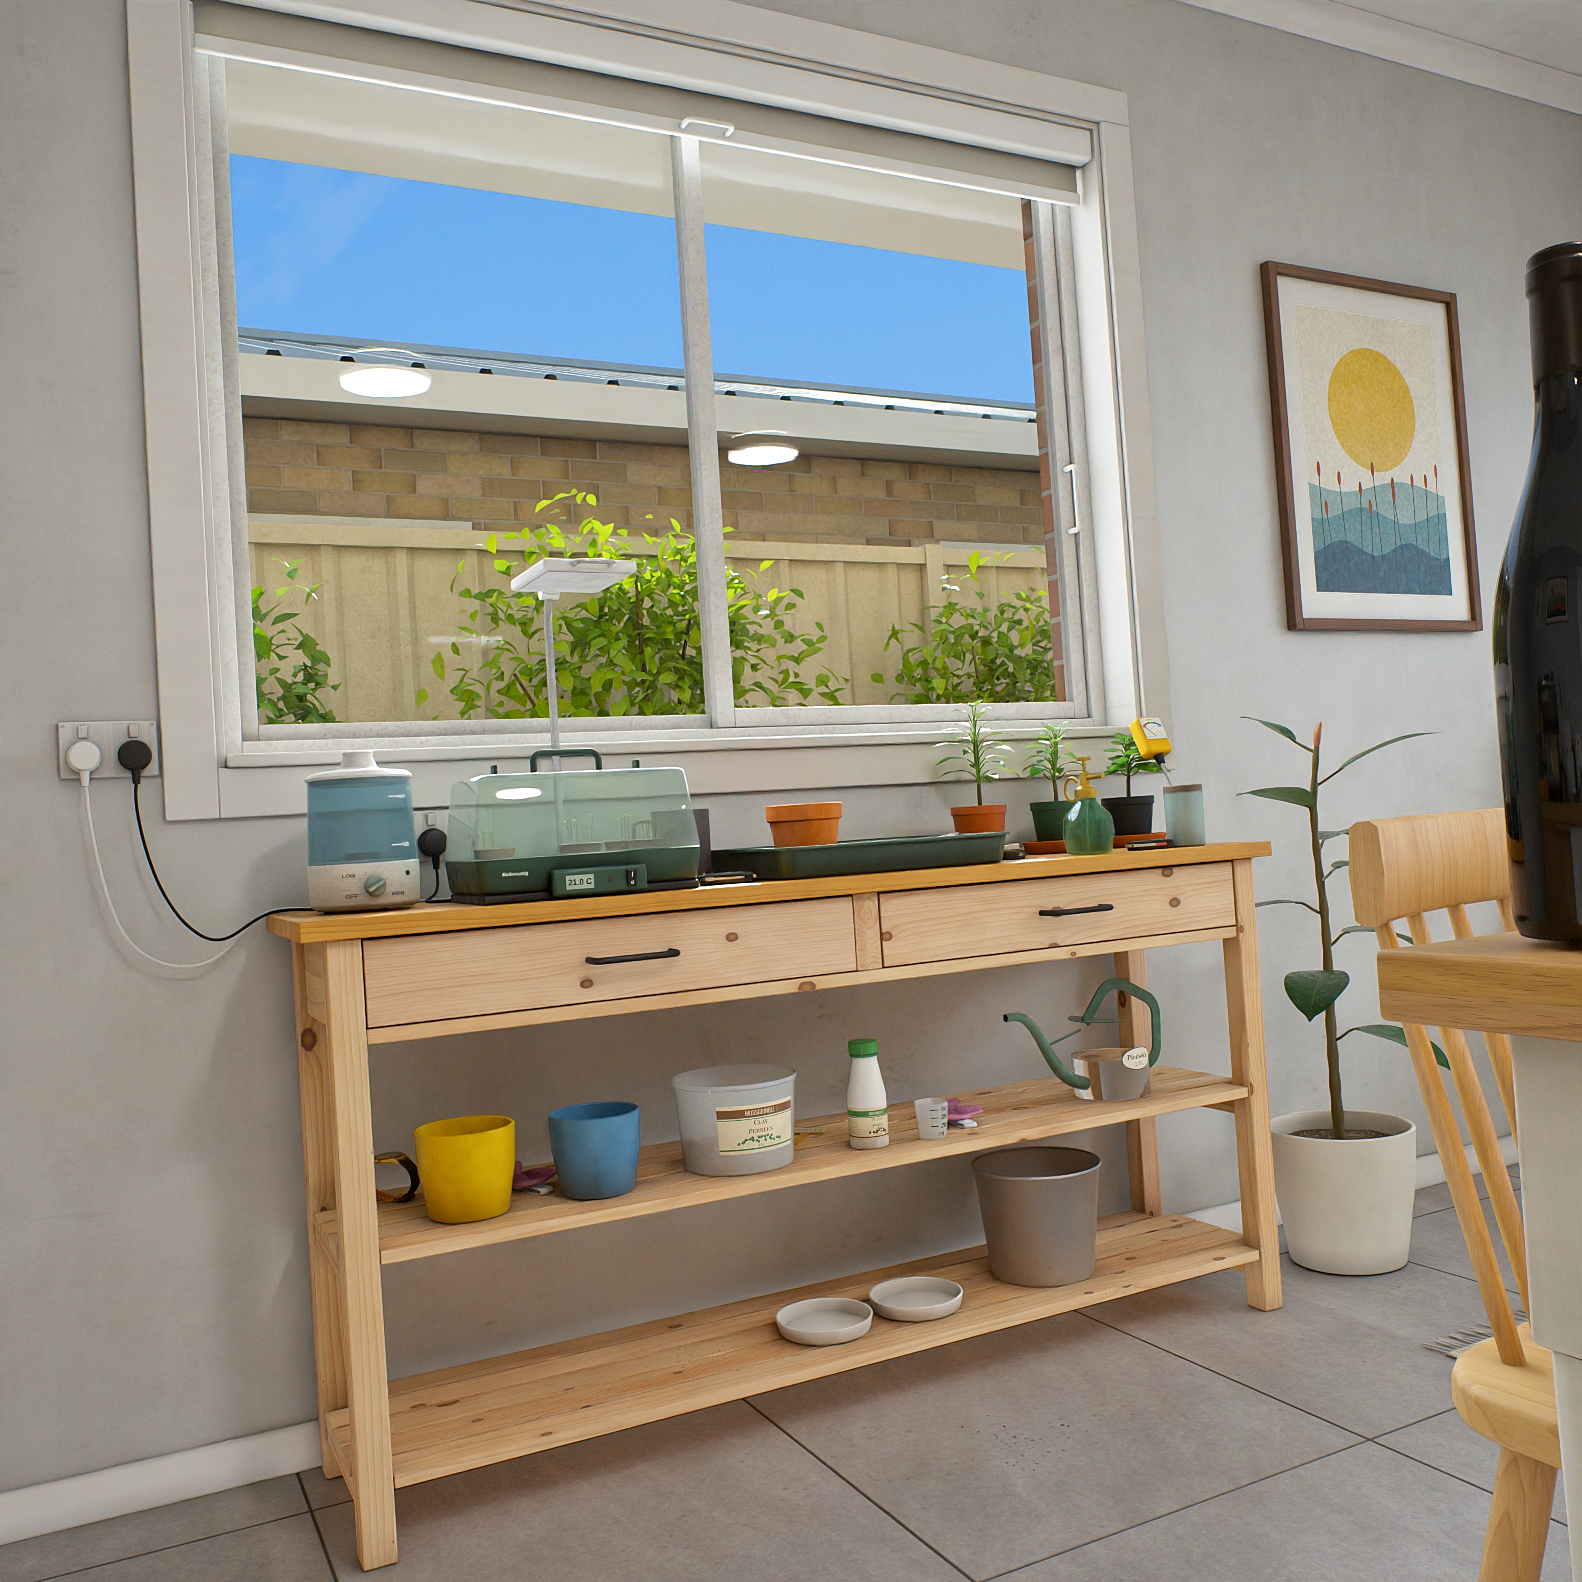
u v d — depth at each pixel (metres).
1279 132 2.856
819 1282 2.220
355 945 1.632
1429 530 2.980
